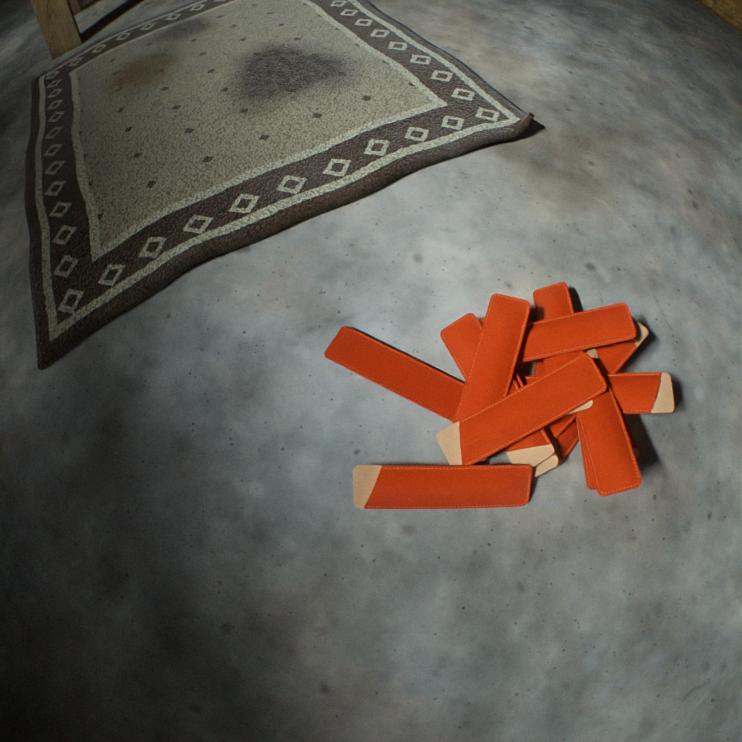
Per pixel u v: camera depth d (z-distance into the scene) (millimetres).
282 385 453
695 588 373
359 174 546
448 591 383
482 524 406
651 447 432
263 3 783
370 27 714
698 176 603
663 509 407
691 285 513
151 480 414
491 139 576
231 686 344
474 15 772
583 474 423
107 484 411
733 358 474
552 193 558
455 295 494
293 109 607
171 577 381
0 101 717
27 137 635
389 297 491
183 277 500
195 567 386
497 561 393
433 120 597
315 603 378
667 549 391
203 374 456
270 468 423
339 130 587
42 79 712
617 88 687
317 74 644
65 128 622
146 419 437
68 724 307
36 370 455
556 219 541
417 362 456
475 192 552
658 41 826
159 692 336
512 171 571
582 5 865
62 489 406
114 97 648
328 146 573
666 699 328
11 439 422
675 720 316
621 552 393
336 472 423
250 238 507
